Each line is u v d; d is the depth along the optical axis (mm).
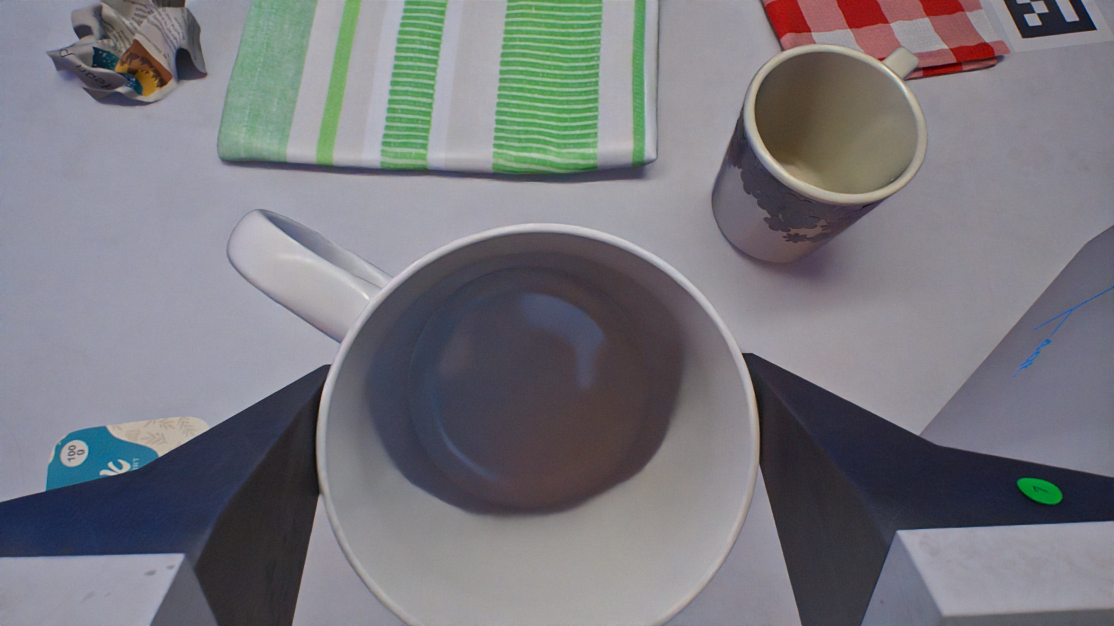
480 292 210
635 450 203
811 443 103
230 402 331
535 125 372
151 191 364
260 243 135
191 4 405
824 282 366
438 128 373
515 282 211
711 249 369
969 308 366
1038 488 87
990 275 373
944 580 73
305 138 366
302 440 116
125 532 83
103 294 345
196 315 344
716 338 128
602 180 380
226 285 350
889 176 308
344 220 364
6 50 389
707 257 368
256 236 136
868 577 86
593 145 364
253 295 349
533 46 392
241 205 364
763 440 126
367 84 382
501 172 369
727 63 410
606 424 215
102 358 334
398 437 179
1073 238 383
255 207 364
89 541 82
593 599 139
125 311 343
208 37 398
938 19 424
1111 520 83
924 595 73
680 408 169
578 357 214
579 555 163
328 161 364
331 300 133
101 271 349
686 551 135
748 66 410
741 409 129
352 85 382
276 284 132
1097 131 408
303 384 127
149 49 382
